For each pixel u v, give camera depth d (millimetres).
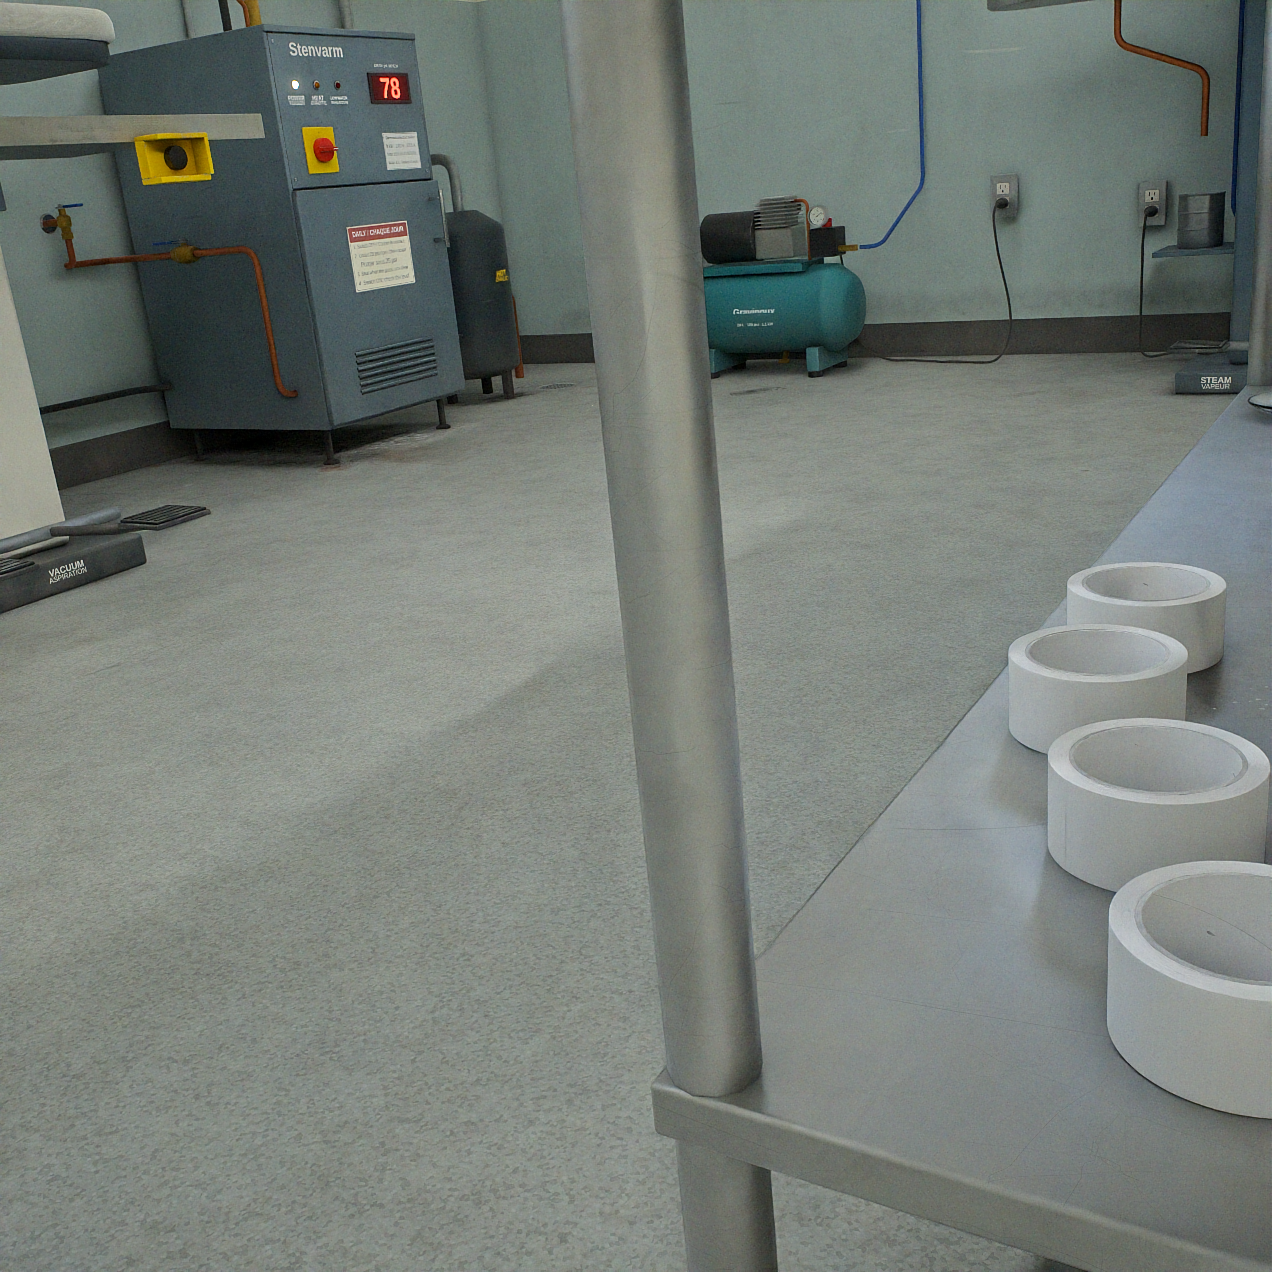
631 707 484
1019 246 3848
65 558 2332
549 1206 812
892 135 3930
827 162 4054
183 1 3470
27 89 3140
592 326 441
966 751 793
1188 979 479
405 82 3324
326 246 3128
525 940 1105
